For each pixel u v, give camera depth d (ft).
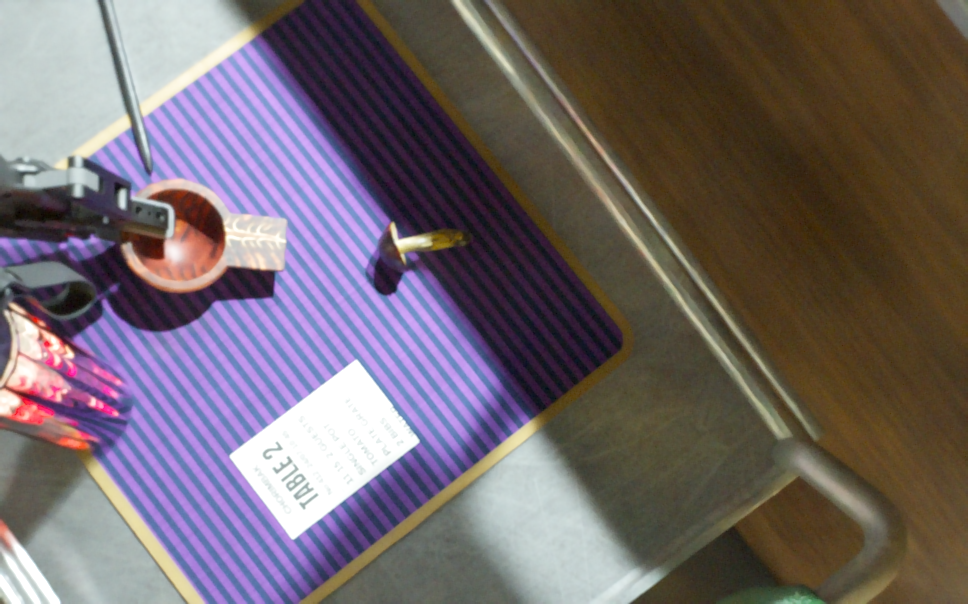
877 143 2.326
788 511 4.378
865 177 2.444
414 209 2.483
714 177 3.101
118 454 2.395
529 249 2.483
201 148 2.480
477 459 2.425
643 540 2.429
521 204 2.494
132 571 2.378
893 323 2.736
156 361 2.421
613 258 2.499
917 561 3.547
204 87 2.496
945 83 2.027
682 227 3.525
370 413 2.422
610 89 3.347
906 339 2.729
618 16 3.001
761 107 2.645
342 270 2.461
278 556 2.384
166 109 2.487
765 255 3.126
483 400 2.440
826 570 4.423
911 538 3.473
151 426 2.405
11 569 2.320
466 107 2.526
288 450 2.406
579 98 3.605
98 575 2.374
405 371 2.441
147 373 2.418
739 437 2.464
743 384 2.472
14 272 1.779
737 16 2.491
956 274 2.372
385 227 2.476
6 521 2.380
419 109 2.510
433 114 2.510
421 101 2.513
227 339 2.433
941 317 2.529
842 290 2.859
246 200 2.470
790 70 2.440
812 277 2.960
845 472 2.276
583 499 2.434
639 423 2.458
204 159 2.477
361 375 2.431
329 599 2.388
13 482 2.390
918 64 2.059
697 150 3.088
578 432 2.451
